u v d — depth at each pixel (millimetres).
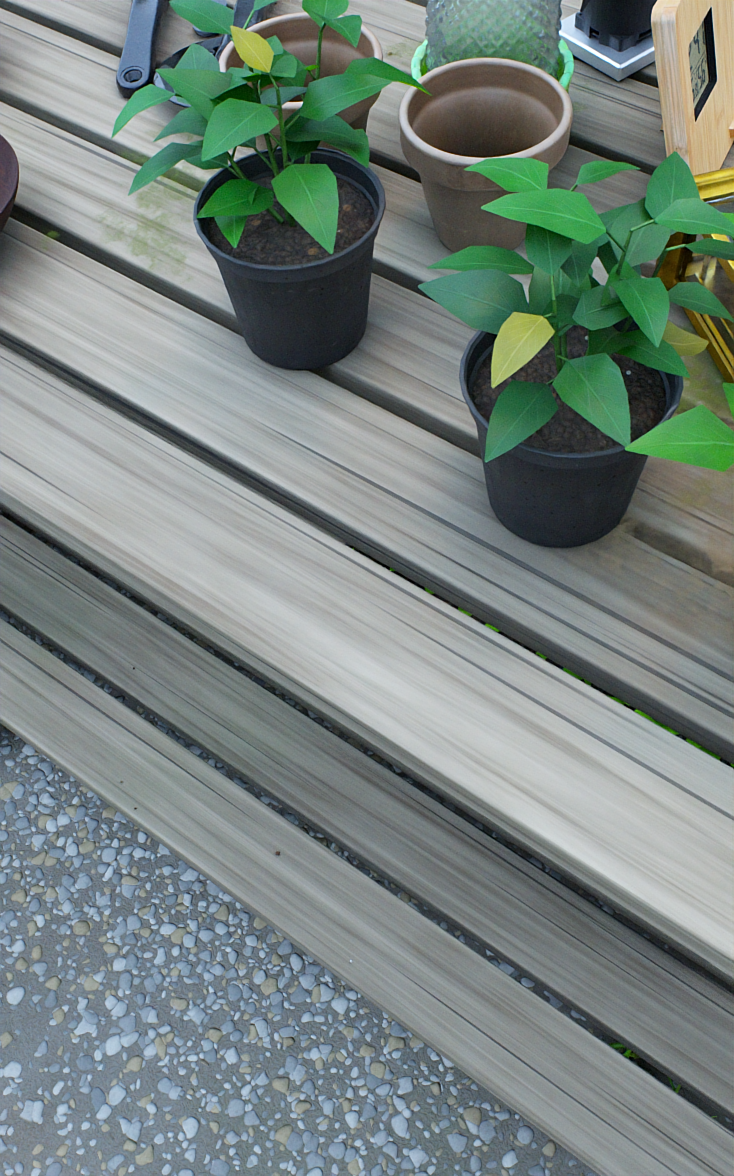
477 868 1140
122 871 1432
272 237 750
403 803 1183
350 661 667
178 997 1342
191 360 813
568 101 793
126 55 999
